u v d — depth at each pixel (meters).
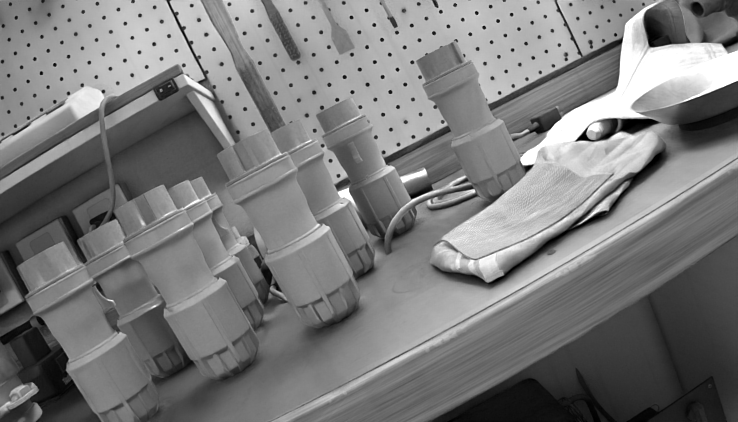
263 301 0.685
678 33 0.706
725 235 0.368
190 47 0.879
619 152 0.481
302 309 0.482
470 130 0.594
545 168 0.528
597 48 0.933
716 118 0.463
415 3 0.894
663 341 1.007
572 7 0.922
